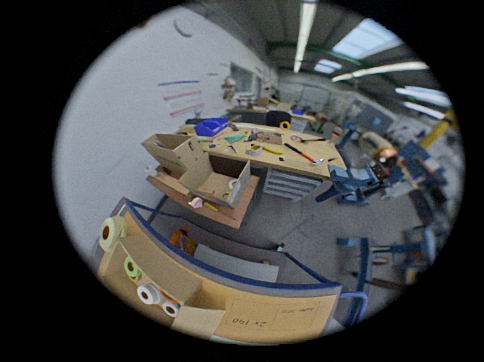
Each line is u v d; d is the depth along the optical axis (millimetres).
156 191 886
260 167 1660
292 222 1014
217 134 844
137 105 387
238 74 1635
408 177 616
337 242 749
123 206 208
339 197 1192
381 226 741
